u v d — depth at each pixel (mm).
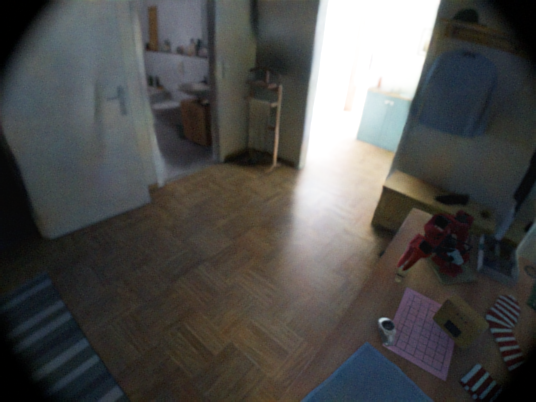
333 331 688
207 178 3028
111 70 1802
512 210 1967
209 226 2338
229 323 1600
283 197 2802
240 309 1686
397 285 827
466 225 696
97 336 1440
